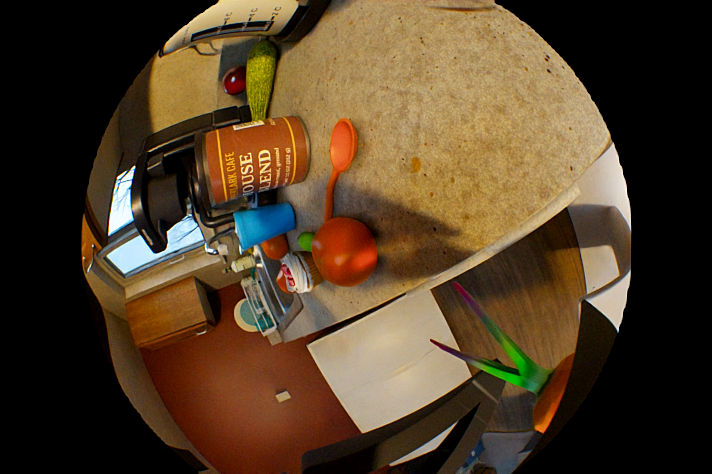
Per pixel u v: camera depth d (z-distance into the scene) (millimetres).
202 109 426
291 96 261
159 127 354
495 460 978
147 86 190
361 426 1041
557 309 688
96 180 122
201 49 240
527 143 76
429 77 105
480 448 1164
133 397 368
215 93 409
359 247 179
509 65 60
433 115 116
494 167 98
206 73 328
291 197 362
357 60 144
